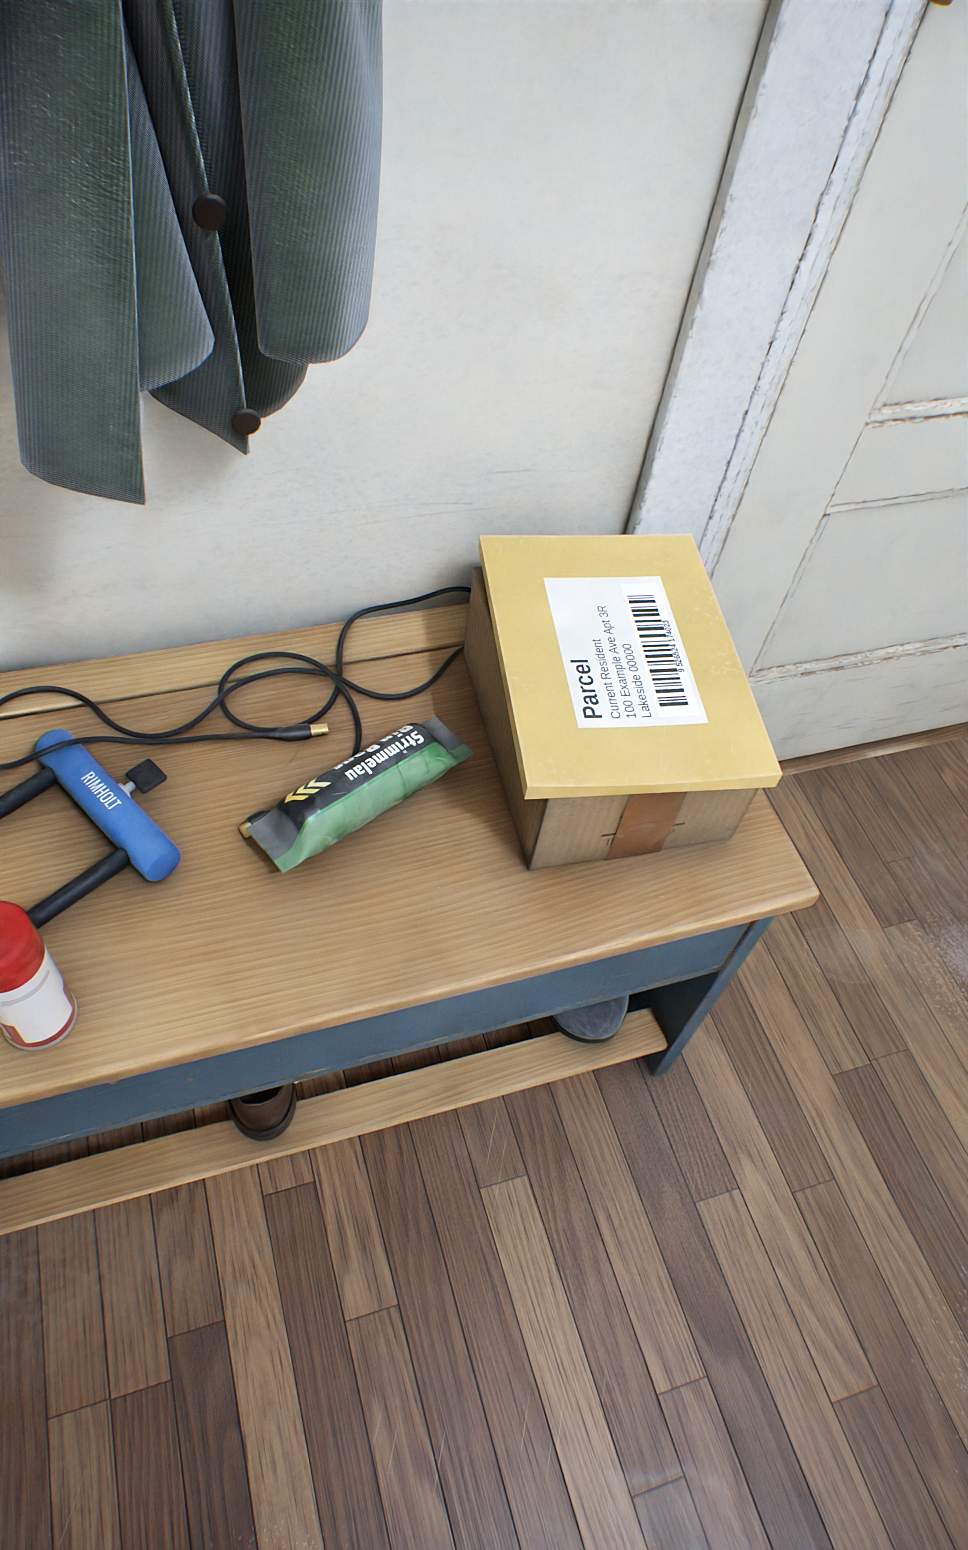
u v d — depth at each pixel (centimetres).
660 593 84.8
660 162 72.0
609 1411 100.5
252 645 93.0
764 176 73.1
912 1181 117.2
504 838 83.4
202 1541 91.4
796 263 79.8
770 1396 102.8
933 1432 102.4
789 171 73.4
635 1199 112.8
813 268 80.6
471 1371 101.3
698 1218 112.3
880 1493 98.9
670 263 78.7
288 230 51.1
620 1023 112.3
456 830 83.3
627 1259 109.1
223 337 57.4
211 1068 80.2
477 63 63.4
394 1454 96.6
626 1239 110.3
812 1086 122.8
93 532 82.2
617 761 73.8
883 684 141.8
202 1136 103.4
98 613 89.0
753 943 94.3
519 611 81.7
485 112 65.8
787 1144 118.3
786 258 79.1
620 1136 116.8
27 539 80.9
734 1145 117.6
